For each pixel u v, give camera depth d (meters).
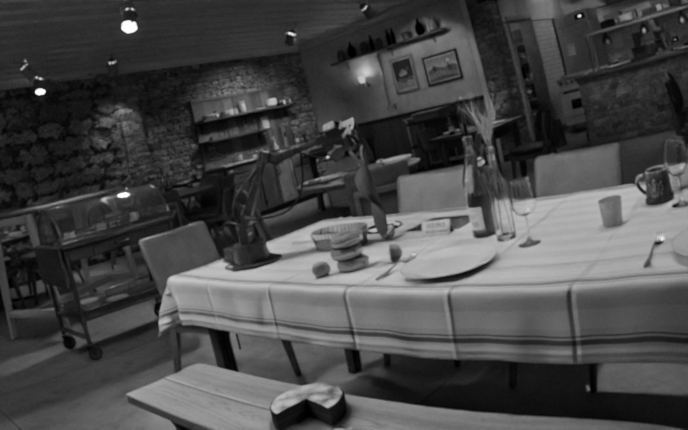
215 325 2.087
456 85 8.599
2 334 4.830
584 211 1.593
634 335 0.935
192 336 3.872
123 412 2.756
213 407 1.661
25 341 4.486
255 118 10.036
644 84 6.281
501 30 8.084
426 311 1.364
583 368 1.897
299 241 2.416
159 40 7.752
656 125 6.192
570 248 1.314
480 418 1.170
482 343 1.239
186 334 3.946
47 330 4.749
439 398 2.130
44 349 4.171
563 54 9.978
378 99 9.800
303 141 10.672
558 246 1.366
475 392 2.071
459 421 1.193
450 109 8.724
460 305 1.284
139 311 4.869
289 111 10.633
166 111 9.109
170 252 3.034
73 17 5.615
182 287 2.219
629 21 6.501
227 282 2.013
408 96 9.319
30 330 4.837
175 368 2.935
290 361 2.800
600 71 6.735
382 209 1.892
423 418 1.268
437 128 8.950
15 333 4.622
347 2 8.068
